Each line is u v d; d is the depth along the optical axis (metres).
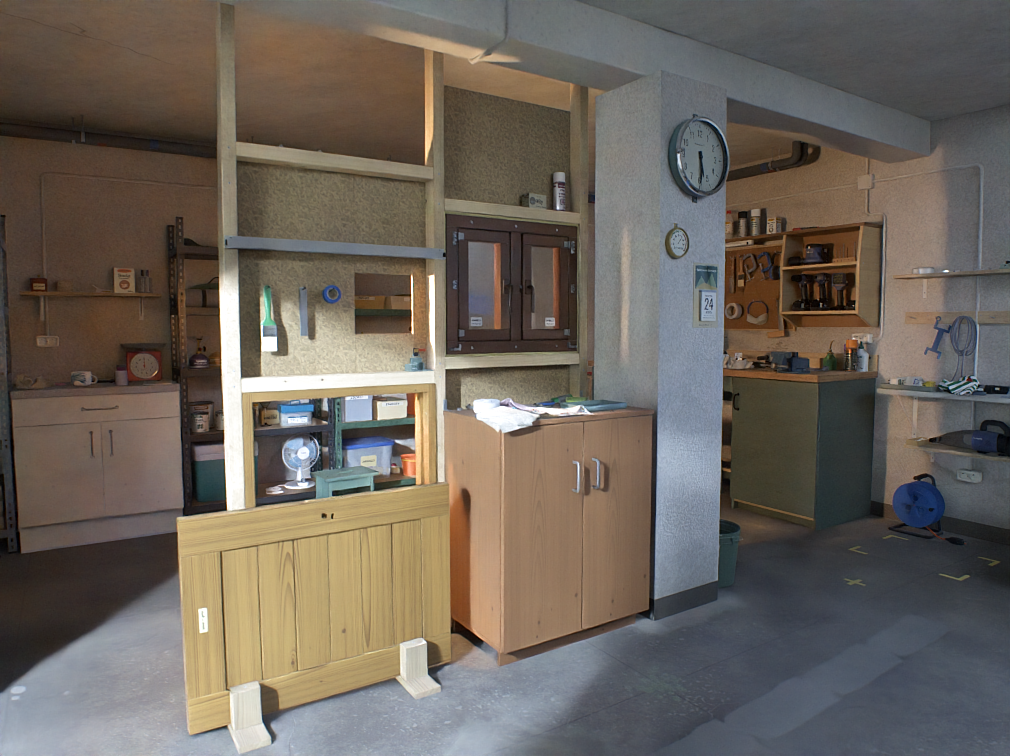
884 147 3.670
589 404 2.726
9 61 2.915
